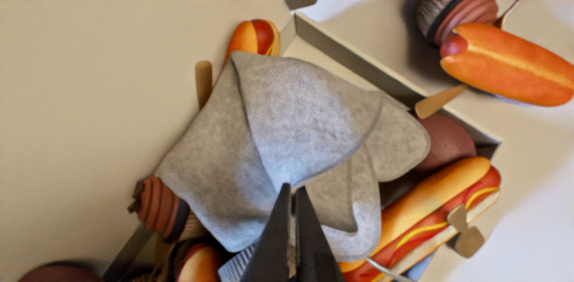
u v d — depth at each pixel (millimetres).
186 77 242
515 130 317
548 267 300
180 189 219
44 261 231
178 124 258
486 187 241
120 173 240
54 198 214
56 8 167
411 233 237
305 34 323
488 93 322
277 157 202
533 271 300
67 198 220
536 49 267
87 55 187
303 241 129
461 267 304
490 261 303
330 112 215
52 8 166
